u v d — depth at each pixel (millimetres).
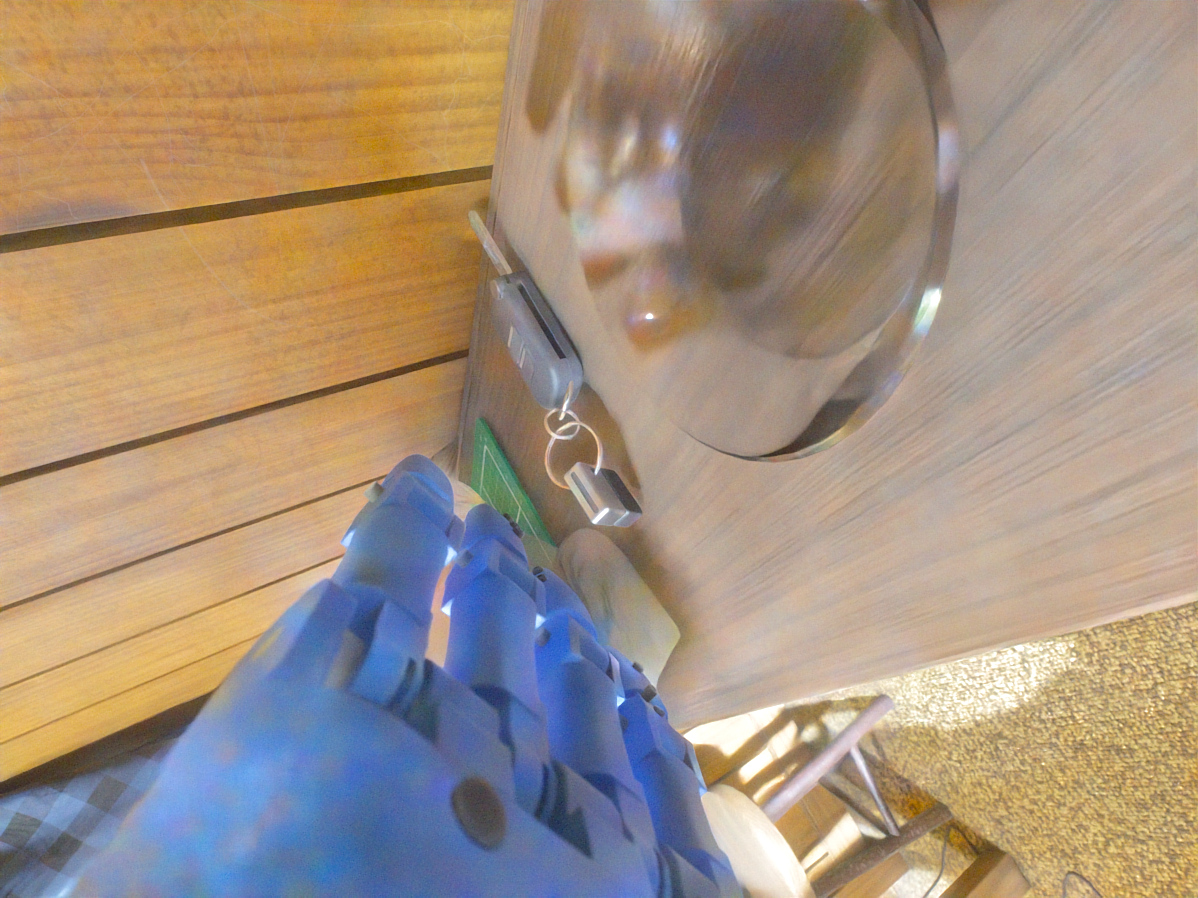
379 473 479
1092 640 939
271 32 193
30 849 621
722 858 94
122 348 266
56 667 493
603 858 62
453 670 85
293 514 468
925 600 155
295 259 271
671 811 97
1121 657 912
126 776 661
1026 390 118
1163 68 88
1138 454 106
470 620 95
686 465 226
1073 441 114
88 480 325
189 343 282
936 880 1363
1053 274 108
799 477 178
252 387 327
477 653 85
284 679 52
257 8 186
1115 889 1044
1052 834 1113
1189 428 99
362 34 207
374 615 71
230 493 401
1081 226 102
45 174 196
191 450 346
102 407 289
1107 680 940
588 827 64
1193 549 104
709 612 247
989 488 131
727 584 229
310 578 592
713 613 244
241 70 198
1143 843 977
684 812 97
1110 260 101
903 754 1368
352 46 208
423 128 247
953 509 140
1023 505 126
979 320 121
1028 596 132
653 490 252
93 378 272
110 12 171
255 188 234
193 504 391
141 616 487
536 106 231
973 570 141
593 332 251
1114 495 112
